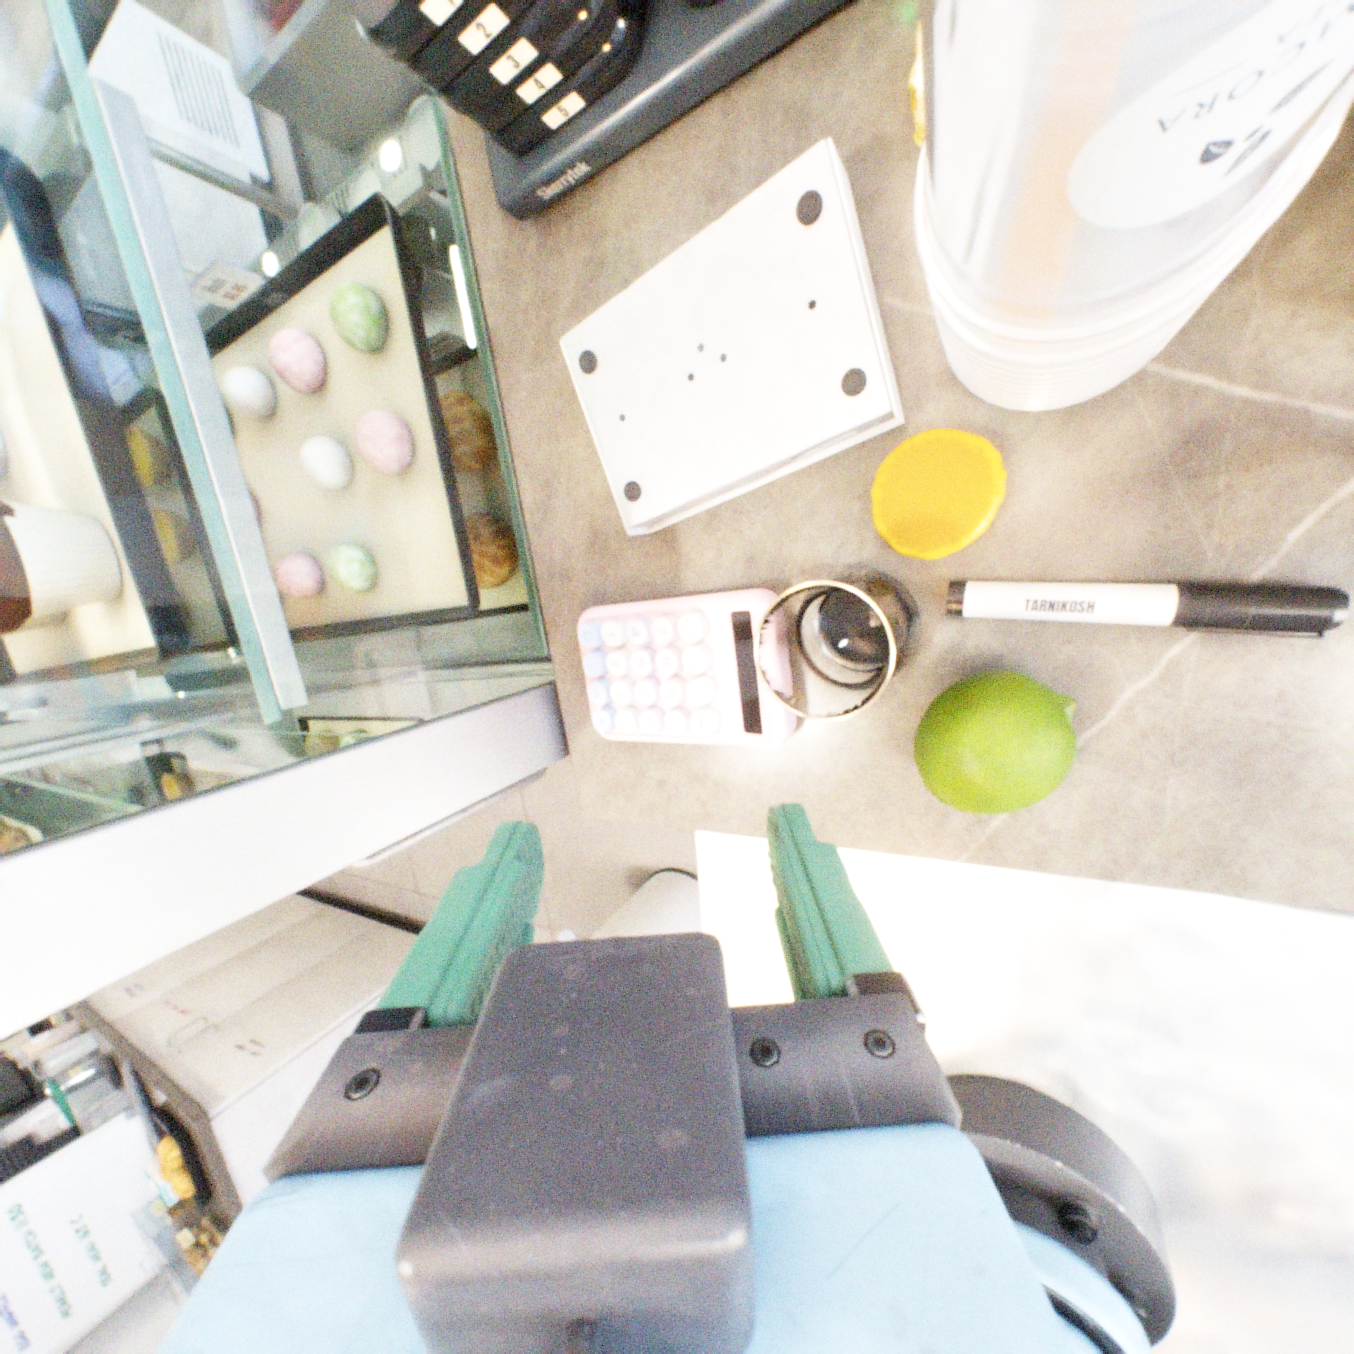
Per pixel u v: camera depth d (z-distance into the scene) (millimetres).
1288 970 279
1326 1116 286
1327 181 184
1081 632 248
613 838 1716
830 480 285
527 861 158
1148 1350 277
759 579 317
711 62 246
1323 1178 293
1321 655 212
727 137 269
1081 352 169
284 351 451
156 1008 2037
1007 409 241
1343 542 202
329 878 2796
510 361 365
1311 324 193
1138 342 171
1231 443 210
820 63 244
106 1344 1799
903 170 239
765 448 267
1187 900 293
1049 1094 355
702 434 279
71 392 250
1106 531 235
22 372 306
